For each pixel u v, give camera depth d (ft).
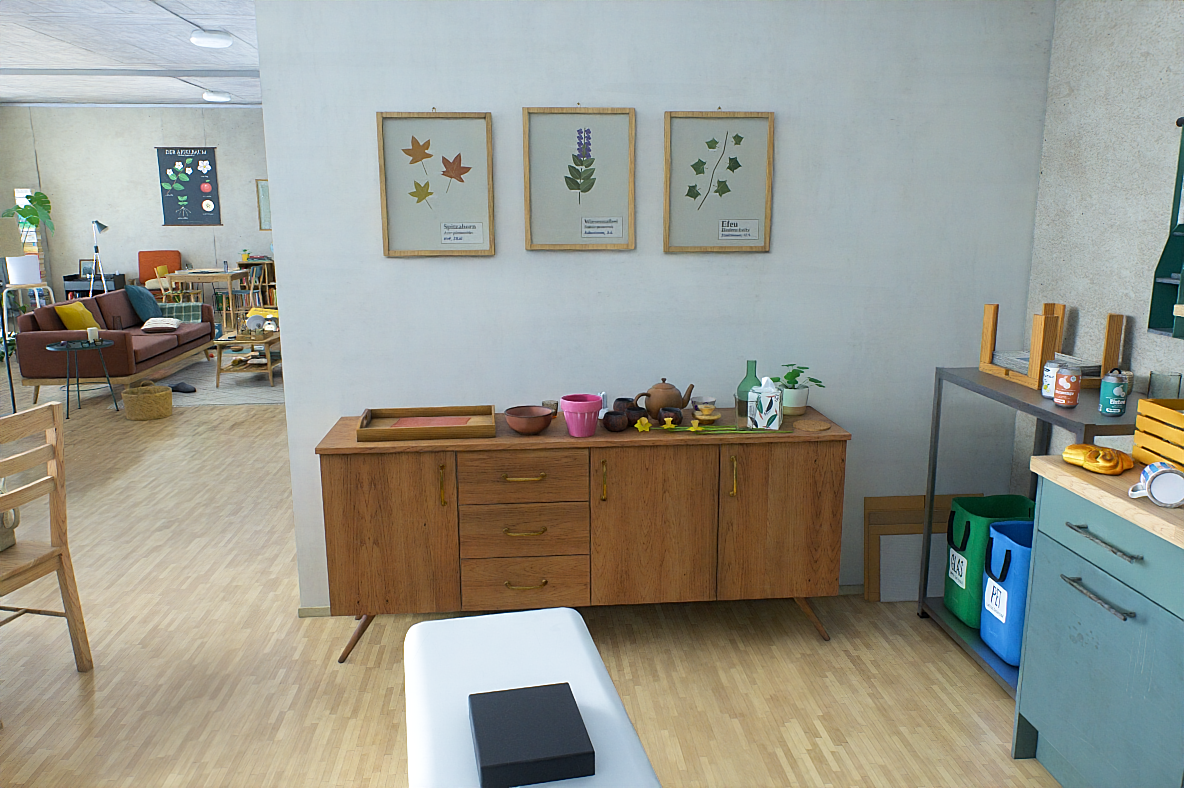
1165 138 8.871
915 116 10.750
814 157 10.745
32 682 9.814
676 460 9.873
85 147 42.349
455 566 9.902
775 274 10.994
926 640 10.675
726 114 10.477
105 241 43.283
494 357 10.903
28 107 41.786
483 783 1.231
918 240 11.062
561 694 1.408
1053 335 9.273
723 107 10.534
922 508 11.753
